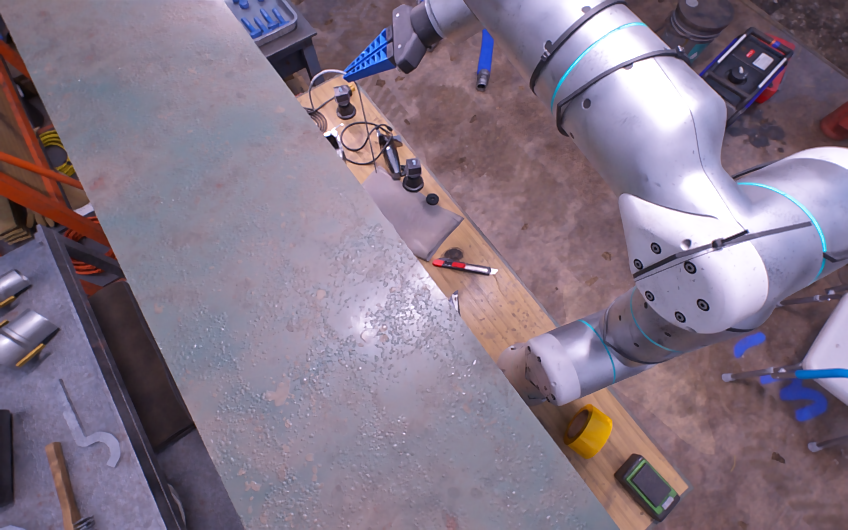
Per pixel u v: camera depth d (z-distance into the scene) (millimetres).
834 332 1529
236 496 397
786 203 284
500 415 447
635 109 308
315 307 479
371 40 2594
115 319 1333
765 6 2879
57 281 1083
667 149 298
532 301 1087
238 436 418
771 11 2869
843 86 2468
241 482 402
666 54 313
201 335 455
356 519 397
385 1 2718
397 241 523
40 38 612
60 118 557
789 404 1824
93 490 911
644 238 317
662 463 950
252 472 406
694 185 294
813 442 1754
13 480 917
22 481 917
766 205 285
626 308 514
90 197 513
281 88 611
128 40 625
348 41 2591
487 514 408
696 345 443
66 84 581
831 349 1508
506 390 459
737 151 2301
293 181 547
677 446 1763
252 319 467
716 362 1889
